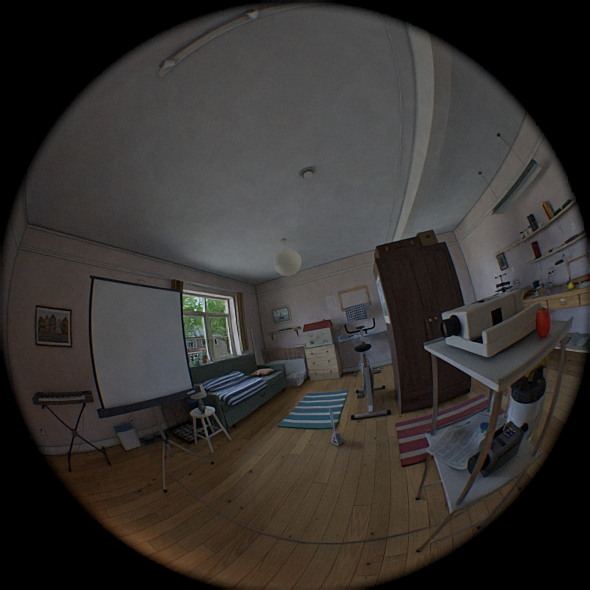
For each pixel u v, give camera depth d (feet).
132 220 4.373
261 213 6.760
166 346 4.268
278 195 5.876
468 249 8.602
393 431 4.036
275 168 4.545
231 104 2.056
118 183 2.596
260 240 8.955
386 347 11.758
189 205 5.075
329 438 4.767
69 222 2.094
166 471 2.485
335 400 7.989
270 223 7.622
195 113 1.951
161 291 4.521
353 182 5.563
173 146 2.601
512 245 3.771
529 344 0.406
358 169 4.870
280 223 7.780
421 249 5.190
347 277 13.484
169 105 1.386
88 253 3.675
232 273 12.640
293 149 3.890
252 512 1.690
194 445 4.468
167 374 3.992
